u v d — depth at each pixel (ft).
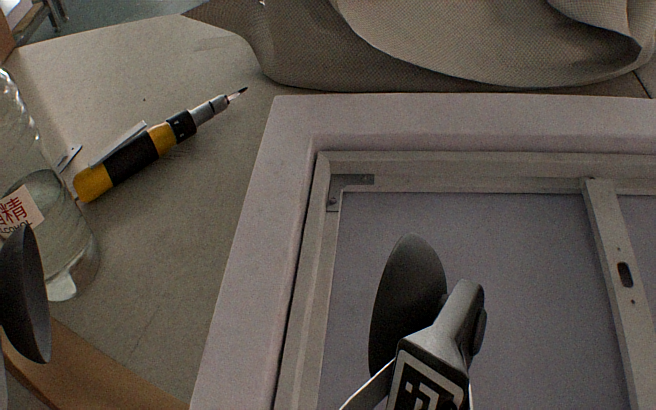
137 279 1.803
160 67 2.763
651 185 1.559
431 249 0.451
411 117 1.724
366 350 1.367
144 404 1.426
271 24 2.272
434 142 1.692
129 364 1.576
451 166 1.678
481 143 1.666
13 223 1.489
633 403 1.095
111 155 2.084
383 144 1.728
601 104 1.661
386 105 1.784
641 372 1.116
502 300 1.407
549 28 2.062
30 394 1.529
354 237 1.626
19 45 7.955
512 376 1.256
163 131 2.175
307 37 2.194
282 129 1.768
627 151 1.586
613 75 2.123
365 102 1.809
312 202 1.615
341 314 1.451
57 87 2.825
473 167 1.667
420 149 1.720
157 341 1.623
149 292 1.758
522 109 1.687
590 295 1.369
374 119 1.740
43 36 9.220
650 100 1.650
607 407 1.151
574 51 2.007
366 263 1.555
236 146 2.215
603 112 1.632
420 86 2.194
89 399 1.466
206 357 1.231
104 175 2.056
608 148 1.592
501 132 1.629
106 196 2.120
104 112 2.553
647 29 1.952
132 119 2.468
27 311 0.419
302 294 1.397
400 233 1.613
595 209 1.470
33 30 8.354
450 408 0.323
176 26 3.072
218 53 2.766
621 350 1.204
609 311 1.324
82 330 1.681
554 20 2.075
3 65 3.200
